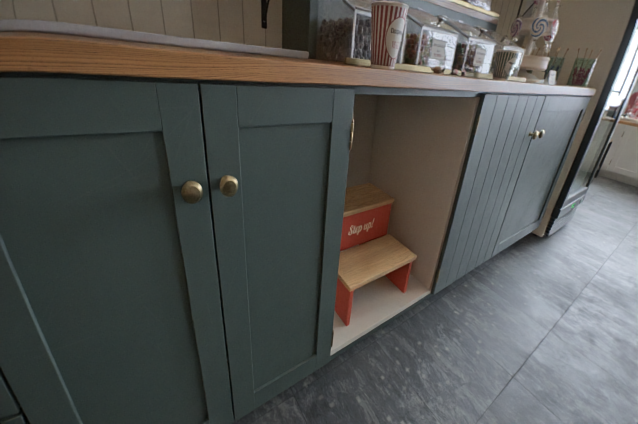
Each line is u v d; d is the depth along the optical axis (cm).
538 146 140.9
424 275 126.0
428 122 112.2
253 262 61.5
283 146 56.1
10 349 40.2
